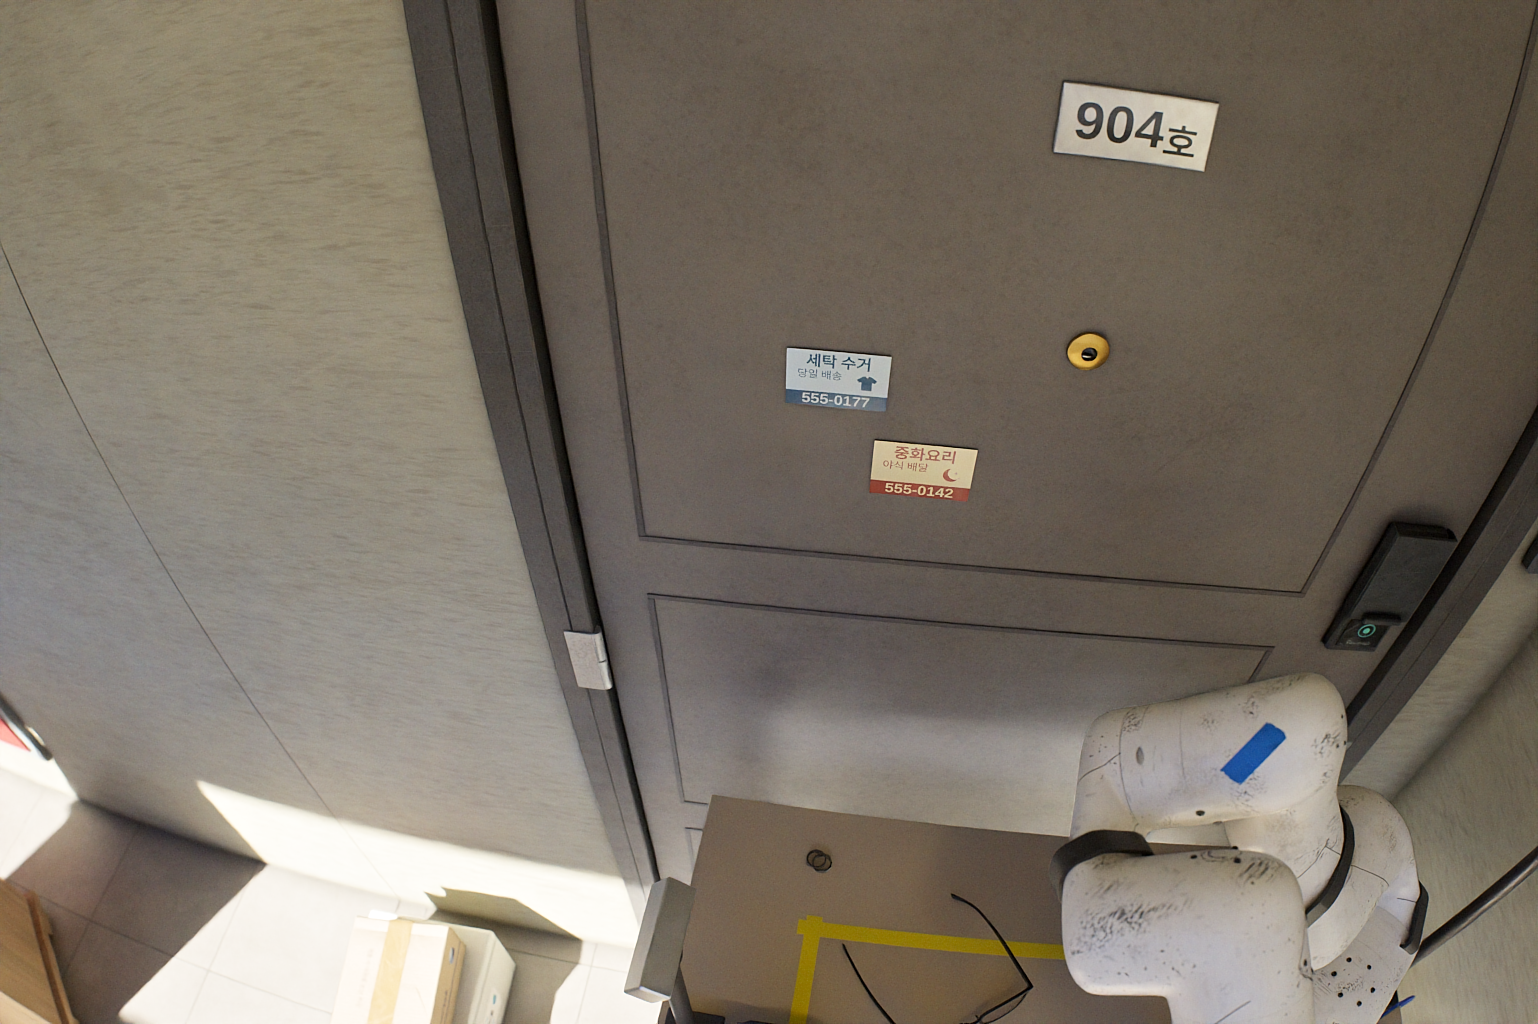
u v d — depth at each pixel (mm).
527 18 557
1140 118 539
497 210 645
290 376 803
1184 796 489
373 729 1253
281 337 772
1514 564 728
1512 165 491
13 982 1290
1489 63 449
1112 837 491
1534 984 642
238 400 835
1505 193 506
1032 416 721
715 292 689
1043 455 746
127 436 901
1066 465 749
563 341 740
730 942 893
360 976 1374
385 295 725
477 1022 1463
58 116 627
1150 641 881
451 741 1231
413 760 1297
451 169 625
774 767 1145
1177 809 495
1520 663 800
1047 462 751
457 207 647
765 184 621
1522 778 760
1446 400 633
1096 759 530
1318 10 464
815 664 983
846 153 597
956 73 546
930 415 737
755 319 700
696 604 943
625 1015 1622
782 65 560
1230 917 396
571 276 696
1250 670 893
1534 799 730
